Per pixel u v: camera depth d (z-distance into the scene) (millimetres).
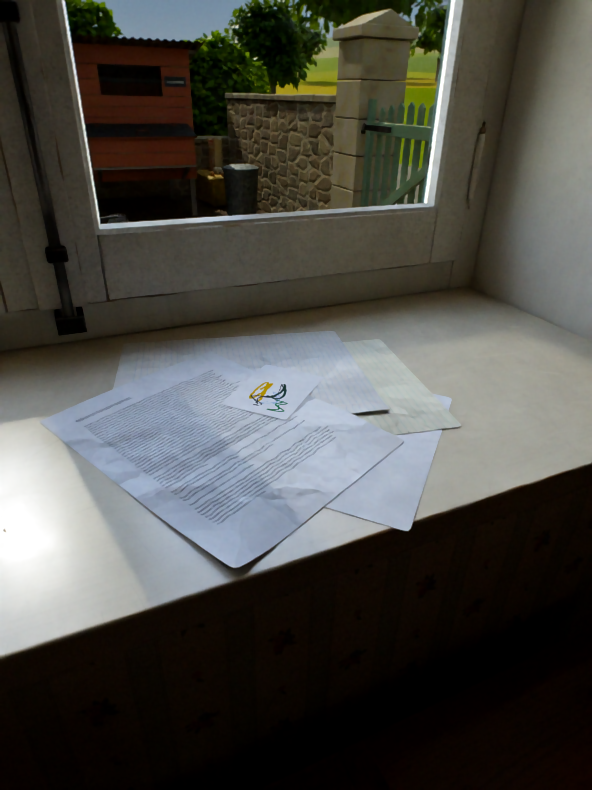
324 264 744
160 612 328
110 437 481
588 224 678
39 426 498
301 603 384
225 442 477
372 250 766
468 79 703
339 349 660
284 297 759
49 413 518
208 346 659
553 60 680
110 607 325
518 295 806
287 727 459
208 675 378
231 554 358
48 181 555
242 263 694
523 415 532
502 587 503
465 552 445
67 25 518
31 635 307
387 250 777
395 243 777
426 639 489
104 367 607
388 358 641
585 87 648
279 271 721
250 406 531
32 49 500
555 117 693
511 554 479
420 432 500
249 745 447
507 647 574
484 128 740
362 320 750
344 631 425
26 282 598
